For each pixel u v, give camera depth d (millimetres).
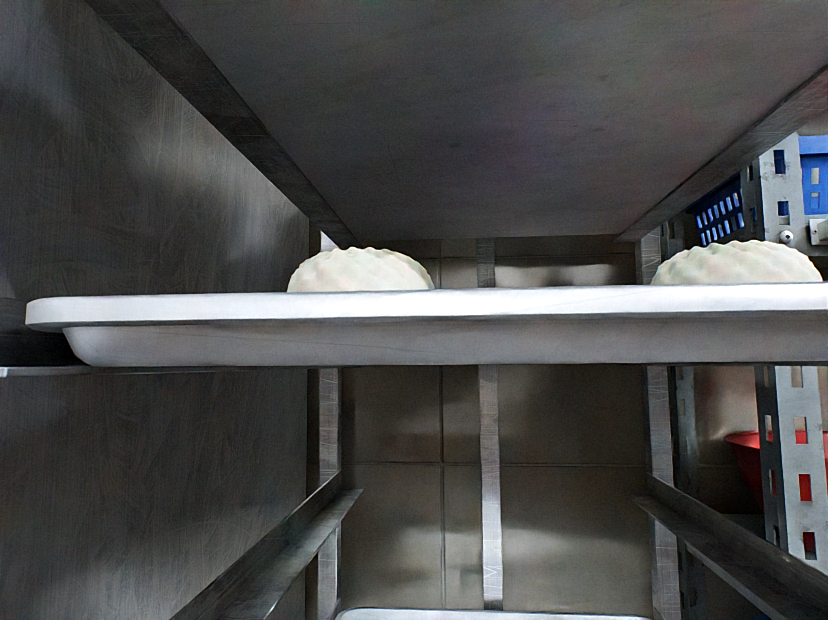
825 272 752
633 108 343
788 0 242
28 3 281
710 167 440
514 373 790
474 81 309
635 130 376
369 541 784
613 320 165
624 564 751
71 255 309
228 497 512
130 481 361
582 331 166
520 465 778
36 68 286
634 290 156
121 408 352
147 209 386
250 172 580
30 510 277
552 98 330
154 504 388
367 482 793
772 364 349
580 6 245
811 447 488
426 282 256
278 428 656
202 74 294
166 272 410
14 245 270
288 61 287
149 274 387
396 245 824
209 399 476
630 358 169
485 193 511
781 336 162
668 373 752
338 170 448
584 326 166
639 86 316
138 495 369
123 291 357
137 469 369
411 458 791
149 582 381
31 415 278
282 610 659
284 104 334
